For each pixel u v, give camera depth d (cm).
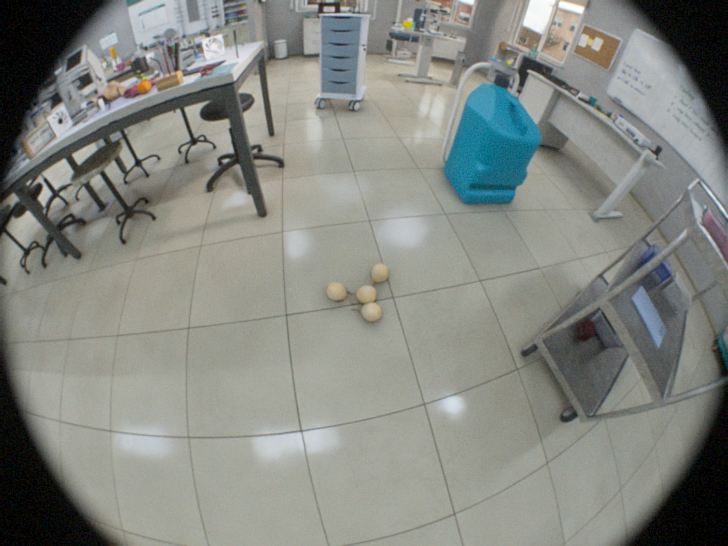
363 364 90.3
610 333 78.4
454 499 63.6
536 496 61.4
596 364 78.8
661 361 44.1
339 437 74.9
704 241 22.9
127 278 96.7
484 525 56.7
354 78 181.7
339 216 130.0
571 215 159.3
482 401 84.7
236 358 85.8
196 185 138.1
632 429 71.9
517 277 119.2
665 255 33.9
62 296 82.2
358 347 93.8
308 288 105.6
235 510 54.5
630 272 63.6
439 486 66.5
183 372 78.9
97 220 116.3
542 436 75.8
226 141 169.9
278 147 165.2
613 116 143.1
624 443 68.5
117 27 174.0
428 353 94.5
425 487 66.3
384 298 106.3
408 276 113.4
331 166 154.7
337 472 67.9
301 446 71.7
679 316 54.9
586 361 79.6
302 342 92.6
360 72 185.8
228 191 135.8
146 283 97.0
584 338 84.9
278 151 162.1
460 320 103.4
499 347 97.6
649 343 47.7
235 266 107.9
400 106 228.3
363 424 78.2
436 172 162.0
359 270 112.9
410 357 93.4
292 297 102.5
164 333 85.9
